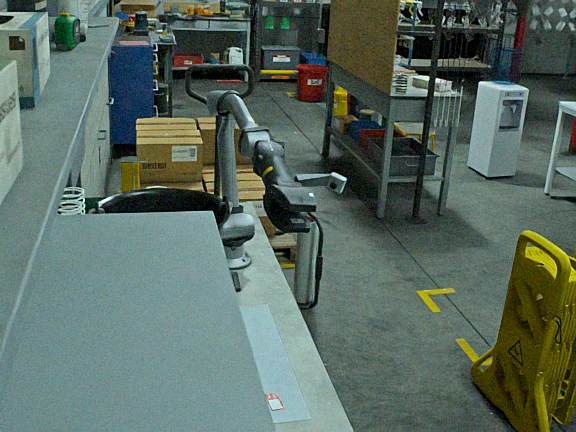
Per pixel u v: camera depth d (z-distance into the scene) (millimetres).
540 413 2192
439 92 4063
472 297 3330
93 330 624
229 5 8459
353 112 5908
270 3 8484
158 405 522
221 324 648
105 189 4368
